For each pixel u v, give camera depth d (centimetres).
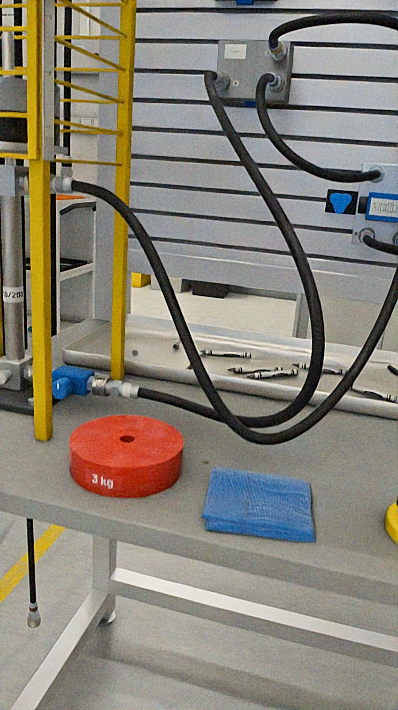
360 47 91.5
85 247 317.4
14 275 71.7
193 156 102.7
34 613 118.1
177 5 96.0
